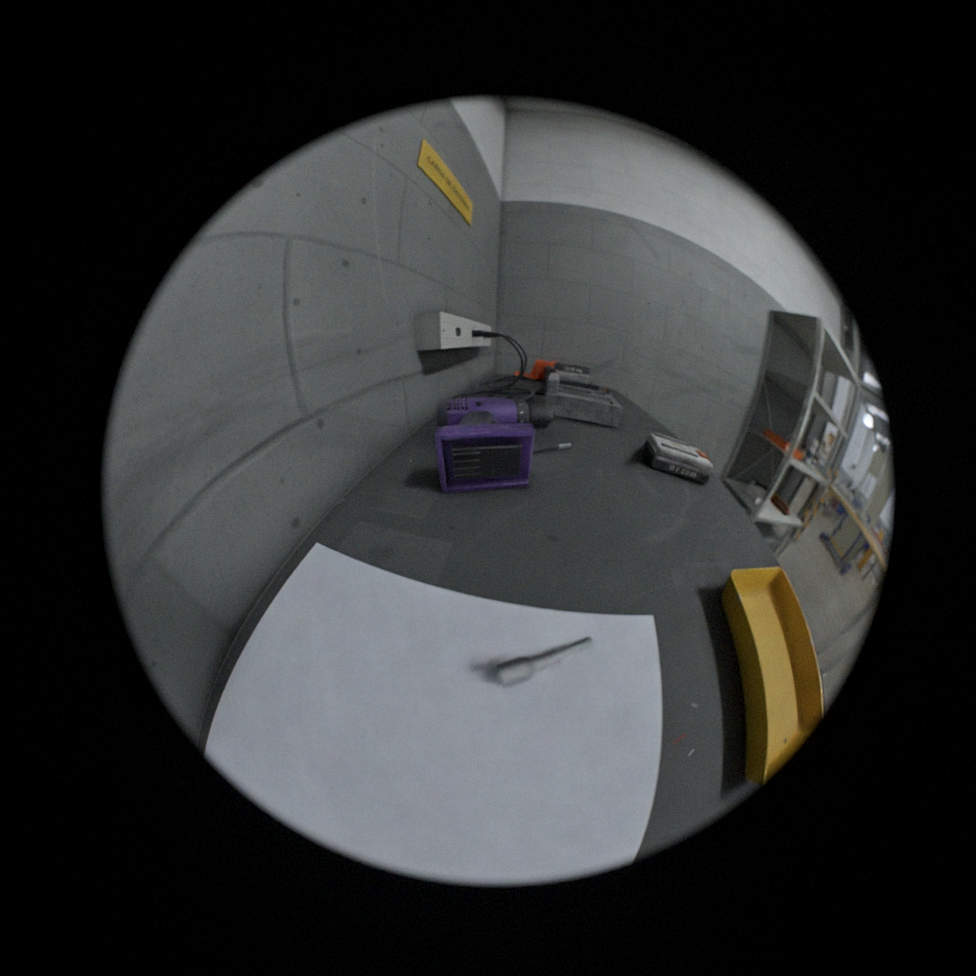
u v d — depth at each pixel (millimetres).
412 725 72
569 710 82
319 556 157
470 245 394
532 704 87
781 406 610
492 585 154
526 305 807
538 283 729
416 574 157
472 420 279
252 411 105
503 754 62
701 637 102
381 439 310
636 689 85
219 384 66
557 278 697
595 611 135
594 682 95
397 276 220
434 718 78
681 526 202
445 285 362
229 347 62
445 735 70
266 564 132
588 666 104
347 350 196
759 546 162
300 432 165
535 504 228
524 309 821
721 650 87
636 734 61
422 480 256
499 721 79
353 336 197
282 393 132
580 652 112
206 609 56
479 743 68
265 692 53
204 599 57
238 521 103
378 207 104
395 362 297
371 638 112
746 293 358
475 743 68
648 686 85
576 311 780
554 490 249
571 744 65
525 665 96
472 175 197
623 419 507
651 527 202
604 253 560
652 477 283
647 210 310
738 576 115
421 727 72
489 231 476
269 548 137
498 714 83
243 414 97
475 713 83
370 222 115
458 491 238
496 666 102
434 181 132
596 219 443
